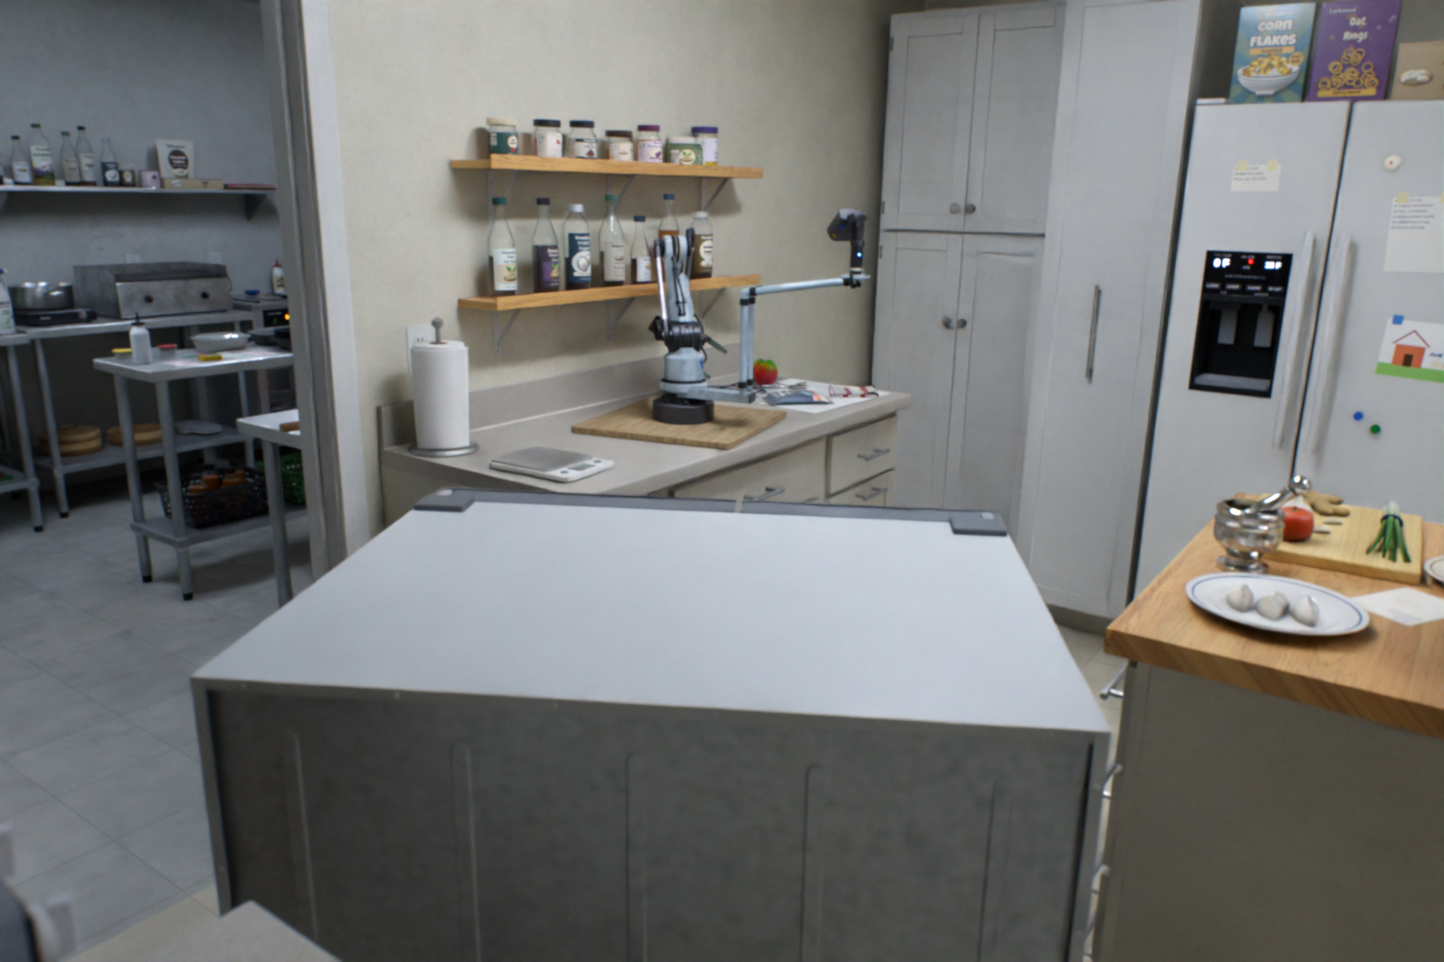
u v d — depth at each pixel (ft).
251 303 18.047
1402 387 9.369
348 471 7.750
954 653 3.803
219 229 19.084
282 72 7.062
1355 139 9.201
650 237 10.131
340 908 3.756
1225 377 10.444
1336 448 9.767
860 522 5.306
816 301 12.812
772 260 11.892
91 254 17.428
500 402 8.831
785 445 8.772
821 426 9.208
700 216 10.234
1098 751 3.285
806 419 9.307
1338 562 5.671
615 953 3.695
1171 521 10.766
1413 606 5.206
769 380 10.652
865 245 13.565
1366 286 9.373
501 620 4.025
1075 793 3.372
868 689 3.514
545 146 8.458
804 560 4.741
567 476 7.133
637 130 9.501
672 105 10.074
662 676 3.583
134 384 18.326
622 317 9.995
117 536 15.208
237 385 18.676
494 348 8.749
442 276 8.212
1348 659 4.600
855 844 3.494
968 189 12.420
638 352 10.268
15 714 10.094
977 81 12.102
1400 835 4.377
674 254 8.929
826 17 11.965
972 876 3.484
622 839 3.573
